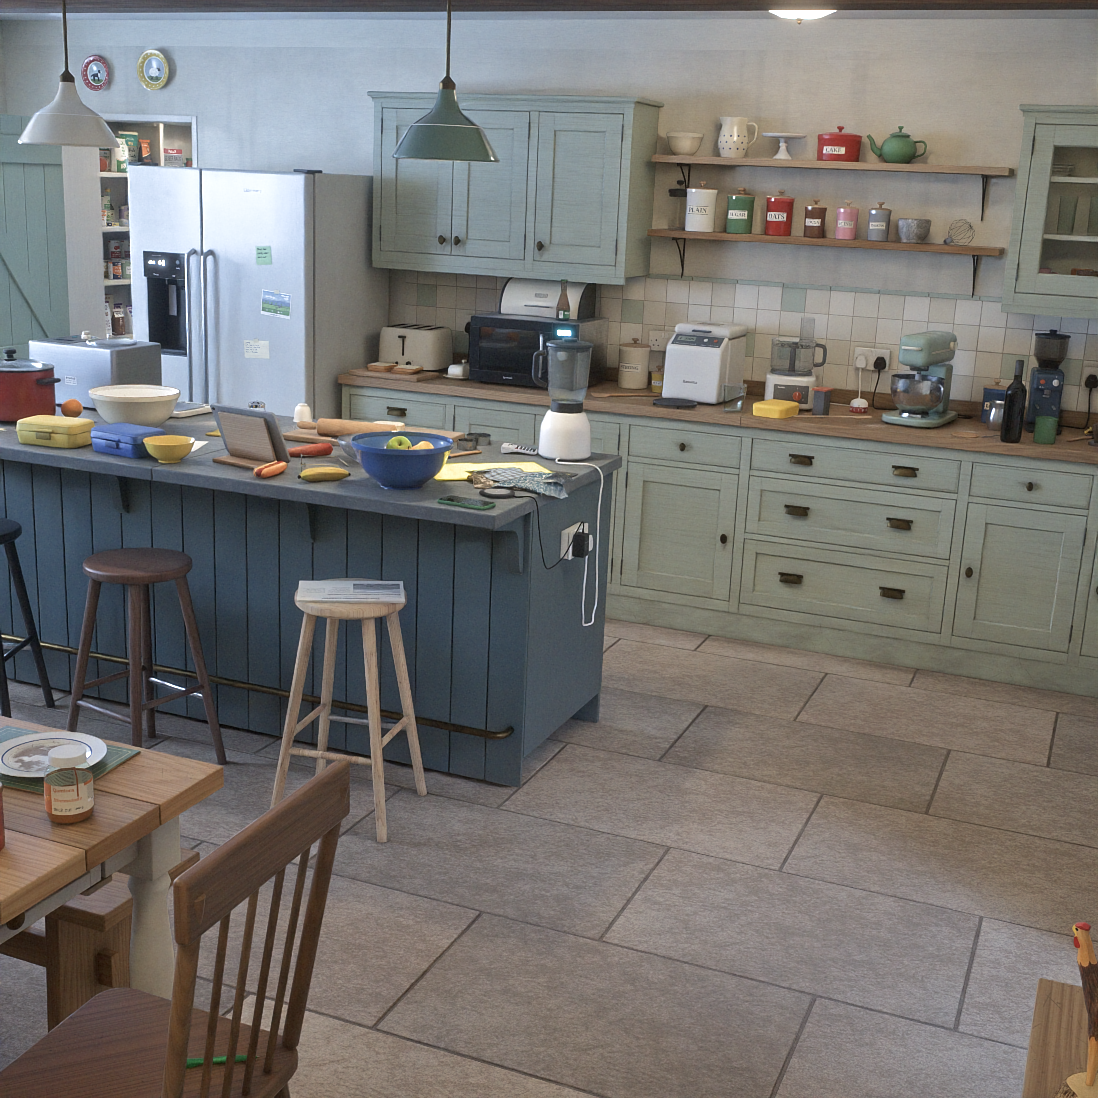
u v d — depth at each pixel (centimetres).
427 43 630.2
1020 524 519.9
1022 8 401.2
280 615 439.7
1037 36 535.2
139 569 402.8
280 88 663.4
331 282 608.2
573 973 325.8
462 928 343.1
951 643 539.5
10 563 450.3
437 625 417.5
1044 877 382.3
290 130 666.4
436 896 357.8
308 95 658.6
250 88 669.6
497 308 644.4
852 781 439.3
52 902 223.9
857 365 581.7
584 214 585.8
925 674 541.2
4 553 477.2
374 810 405.4
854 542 545.4
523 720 414.0
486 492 390.7
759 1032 306.1
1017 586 526.0
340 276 614.4
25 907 204.9
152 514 449.3
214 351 615.1
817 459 543.7
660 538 576.9
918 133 559.2
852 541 545.6
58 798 221.9
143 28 684.8
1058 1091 143.3
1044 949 345.4
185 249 609.3
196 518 442.9
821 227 568.5
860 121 566.6
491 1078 286.4
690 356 570.9
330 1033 299.0
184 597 415.1
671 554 576.6
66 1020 222.6
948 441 520.2
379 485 398.2
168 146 872.7
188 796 239.3
